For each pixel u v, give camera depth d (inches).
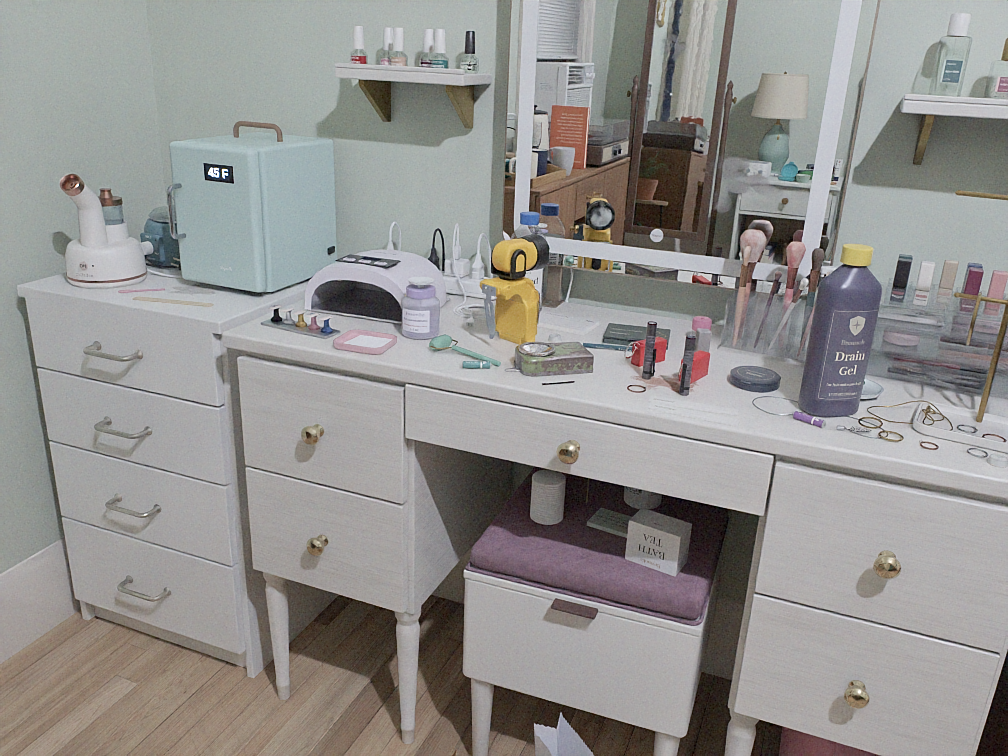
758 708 48.54
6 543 67.55
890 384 50.74
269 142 62.01
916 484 42.00
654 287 62.50
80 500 67.66
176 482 62.87
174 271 67.95
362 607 77.05
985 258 53.86
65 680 66.91
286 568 59.19
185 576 65.84
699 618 50.96
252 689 66.82
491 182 64.65
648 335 48.83
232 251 60.98
